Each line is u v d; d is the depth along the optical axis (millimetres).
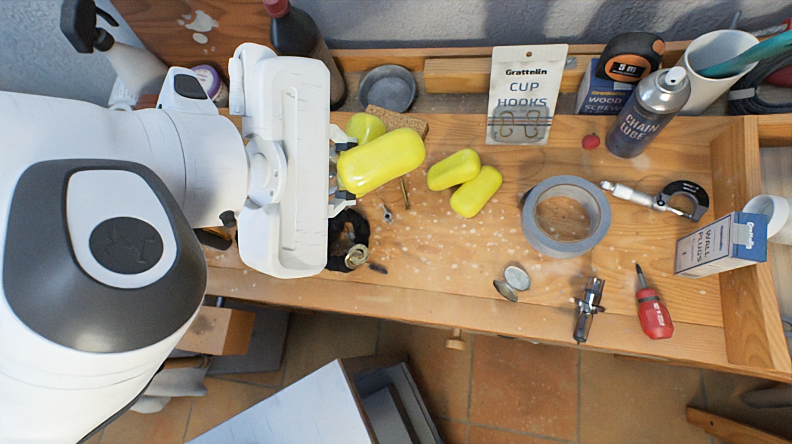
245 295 696
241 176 315
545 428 1311
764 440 984
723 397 1253
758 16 665
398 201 688
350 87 822
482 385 1377
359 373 820
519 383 1358
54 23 914
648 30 701
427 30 765
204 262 254
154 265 221
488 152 681
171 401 1567
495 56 568
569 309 594
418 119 690
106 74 1080
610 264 600
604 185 618
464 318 618
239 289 701
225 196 311
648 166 627
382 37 798
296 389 702
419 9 718
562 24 705
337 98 785
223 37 791
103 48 730
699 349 553
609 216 575
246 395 1519
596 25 699
